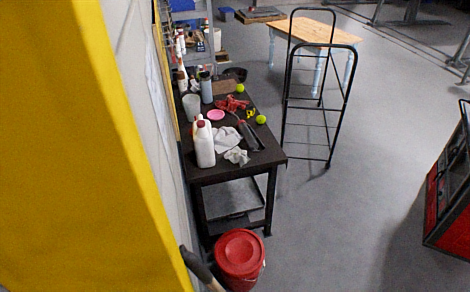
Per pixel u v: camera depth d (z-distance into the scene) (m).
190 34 2.914
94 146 0.184
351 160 2.724
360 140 2.971
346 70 3.727
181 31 2.380
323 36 3.483
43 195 0.199
